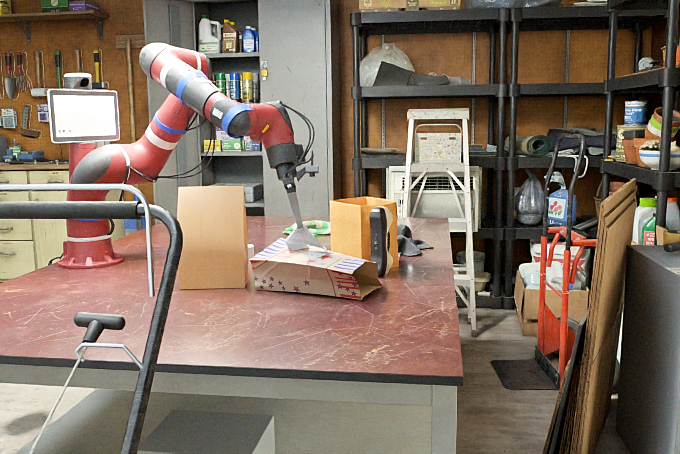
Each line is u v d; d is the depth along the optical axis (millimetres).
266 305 1628
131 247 2408
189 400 2215
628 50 4262
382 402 1204
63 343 1364
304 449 1875
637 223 3132
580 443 1944
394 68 4141
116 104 2170
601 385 2192
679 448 1880
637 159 3087
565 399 1939
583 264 3908
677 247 2131
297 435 1959
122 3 4611
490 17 3759
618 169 3283
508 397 2756
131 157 2097
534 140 3828
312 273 1683
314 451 1862
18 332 1439
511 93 3812
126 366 1259
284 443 1911
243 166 4680
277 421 2053
